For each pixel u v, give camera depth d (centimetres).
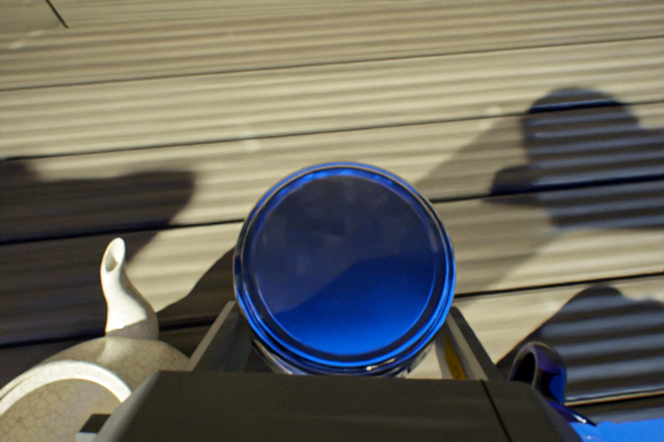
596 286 29.8
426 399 8.8
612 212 32.4
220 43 40.5
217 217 32.4
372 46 40.3
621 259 30.7
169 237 31.4
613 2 43.2
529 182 33.6
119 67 39.1
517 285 30.1
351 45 40.4
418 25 41.6
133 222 32.0
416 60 39.5
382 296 14.2
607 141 35.4
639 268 30.4
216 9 47.7
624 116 36.6
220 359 12.3
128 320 23.9
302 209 15.6
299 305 14.0
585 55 39.9
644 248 31.1
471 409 8.6
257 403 8.8
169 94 37.6
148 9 46.7
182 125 36.1
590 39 41.1
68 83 38.6
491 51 40.9
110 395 26.1
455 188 33.4
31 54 39.8
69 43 40.5
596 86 38.1
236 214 32.4
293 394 9.0
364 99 37.4
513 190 33.7
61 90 37.8
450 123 36.2
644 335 28.3
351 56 39.8
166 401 8.8
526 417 8.4
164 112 36.7
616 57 39.7
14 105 37.0
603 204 32.7
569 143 35.3
